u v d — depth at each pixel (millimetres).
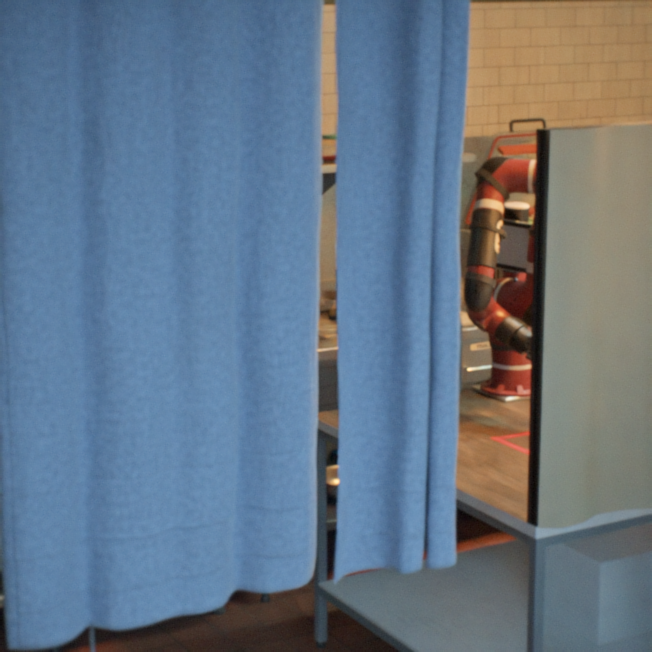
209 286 2349
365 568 2649
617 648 4367
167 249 2330
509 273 4887
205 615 5163
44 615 2327
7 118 2157
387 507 2631
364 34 2455
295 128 2379
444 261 2533
